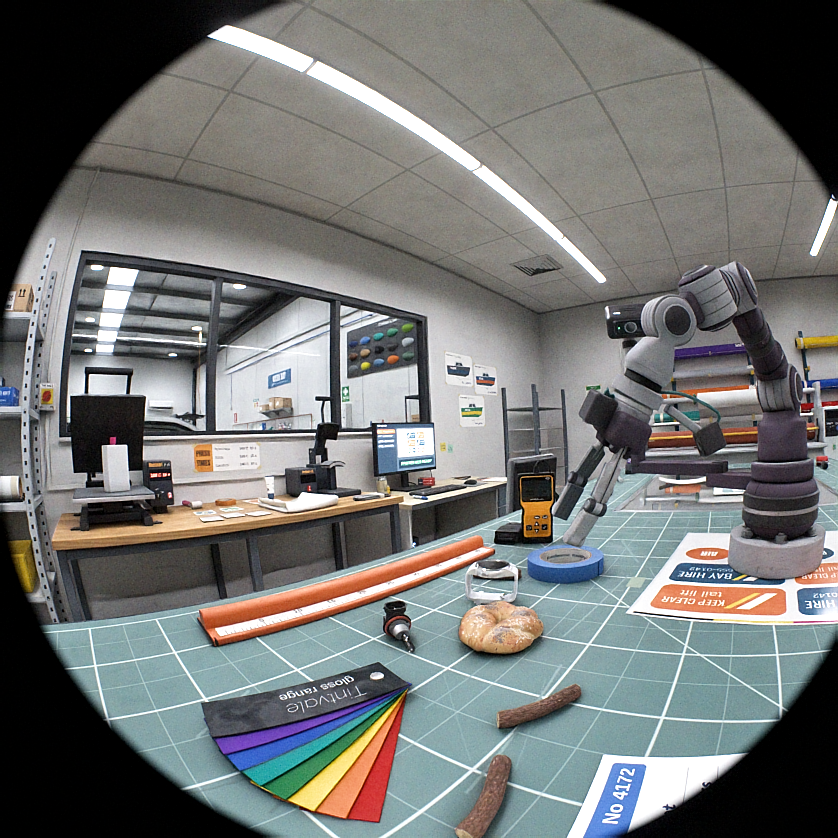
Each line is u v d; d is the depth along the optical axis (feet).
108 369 4.109
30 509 2.832
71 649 0.725
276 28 2.756
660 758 0.501
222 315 34.736
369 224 8.939
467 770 0.594
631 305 2.297
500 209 8.486
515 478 6.983
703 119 4.233
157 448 5.578
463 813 0.460
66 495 4.108
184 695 0.740
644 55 3.205
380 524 7.865
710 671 0.761
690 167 5.786
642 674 0.859
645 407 0.963
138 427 4.558
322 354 27.518
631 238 9.528
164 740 0.524
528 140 5.834
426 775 0.581
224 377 40.412
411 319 11.010
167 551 5.502
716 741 0.483
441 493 8.654
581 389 16.051
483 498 9.960
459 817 0.449
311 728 0.684
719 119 4.072
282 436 7.551
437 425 11.394
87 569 4.205
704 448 0.943
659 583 1.489
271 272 7.481
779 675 0.598
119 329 30.944
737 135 4.298
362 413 24.658
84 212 4.077
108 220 4.528
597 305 15.471
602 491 0.993
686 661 0.854
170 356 44.934
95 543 3.108
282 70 3.615
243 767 0.498
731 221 7.502
